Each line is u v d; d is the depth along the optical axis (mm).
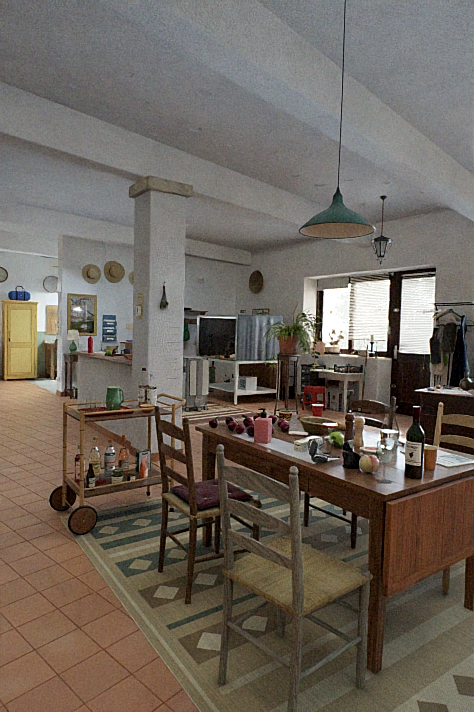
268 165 5116
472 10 2595
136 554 2746
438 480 1937
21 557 2681
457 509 1987
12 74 3390
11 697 1674
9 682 1744
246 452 2497
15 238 9301
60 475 4161
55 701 1662
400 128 3890
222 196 5213
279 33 2714
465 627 2141
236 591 2386
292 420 3128
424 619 2193
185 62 3178
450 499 1948
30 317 11122
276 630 2084
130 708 1640
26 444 5201
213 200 5219
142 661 1872
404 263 7270
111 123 4164
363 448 2266
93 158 4068
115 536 2974
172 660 1878
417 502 1805
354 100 3346
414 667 1875
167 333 4667
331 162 4975
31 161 5034
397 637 2058
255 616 2181
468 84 3360
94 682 1755
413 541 1805
